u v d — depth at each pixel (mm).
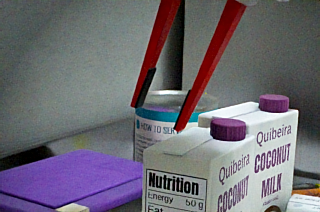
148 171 536
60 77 1023
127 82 1175
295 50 1129
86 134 1053
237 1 471
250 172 593
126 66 1163
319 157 1155
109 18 1099
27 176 736
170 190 532
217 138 567
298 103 1149
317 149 1153
